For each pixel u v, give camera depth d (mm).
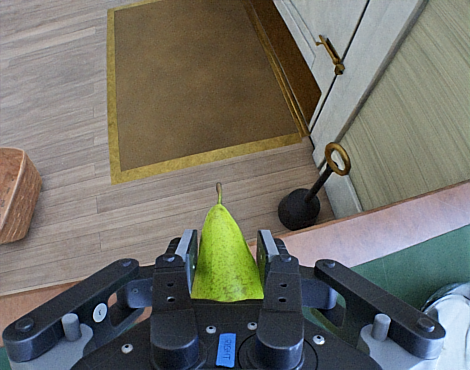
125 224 851
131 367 61
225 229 157
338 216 840
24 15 1242
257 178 913
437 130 409
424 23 374
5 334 66
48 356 69
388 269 213
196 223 857
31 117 999
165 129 972
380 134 568
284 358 60
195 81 1053
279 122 988
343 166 756
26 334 67
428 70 394
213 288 139
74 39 1162
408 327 74
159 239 836
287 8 872
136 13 1216
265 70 1078
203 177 912
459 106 356
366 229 227
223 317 84
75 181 901
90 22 1205
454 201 237
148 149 942
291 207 780
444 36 348
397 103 489
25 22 1220
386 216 231
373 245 222
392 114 512
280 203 864
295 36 867
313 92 852
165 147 946
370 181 650
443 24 343
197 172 918
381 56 474
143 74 1067
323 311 114
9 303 198
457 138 373
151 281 113
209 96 1026
